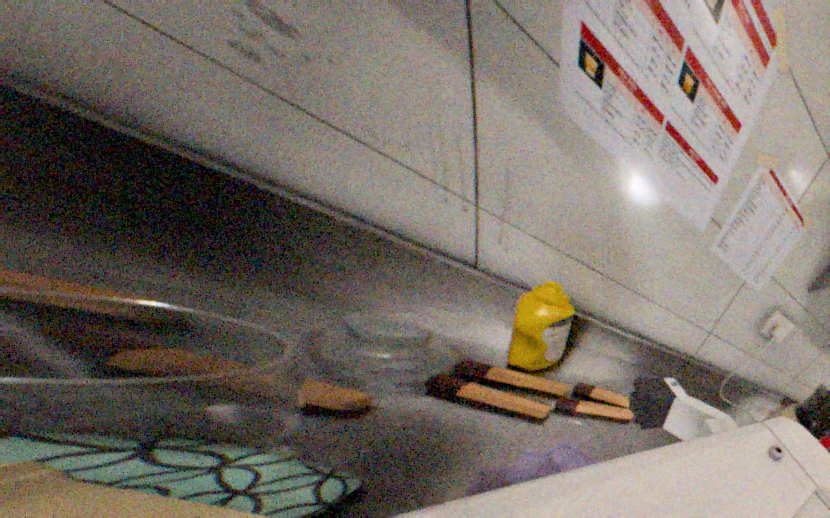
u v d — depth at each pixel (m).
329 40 0.250
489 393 0.335
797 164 0.404
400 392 0.297
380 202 0.320
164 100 0.260
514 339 0.369
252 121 0.271
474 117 0.291
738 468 0.061
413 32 0.253
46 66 0.246
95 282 0.241
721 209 0.419
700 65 0.304
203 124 0.269
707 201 0.404
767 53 0.313
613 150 0.334
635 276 0.458
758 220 0.448
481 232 0.359
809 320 0.680
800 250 0.516
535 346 0.381
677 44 0.290
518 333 0.360
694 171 0.372
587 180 0.348
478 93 0.281
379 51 0.256
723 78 0.316
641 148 0.340
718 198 0.406
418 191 0.320
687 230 0.427
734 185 0.399
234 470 0.198
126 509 0.105
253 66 0.254
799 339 0.727
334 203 0.314
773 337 0.630
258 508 0.201
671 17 0.278
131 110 0.261
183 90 0.257
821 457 0.093
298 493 0.212
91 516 0.101
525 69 0.277
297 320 0.286
